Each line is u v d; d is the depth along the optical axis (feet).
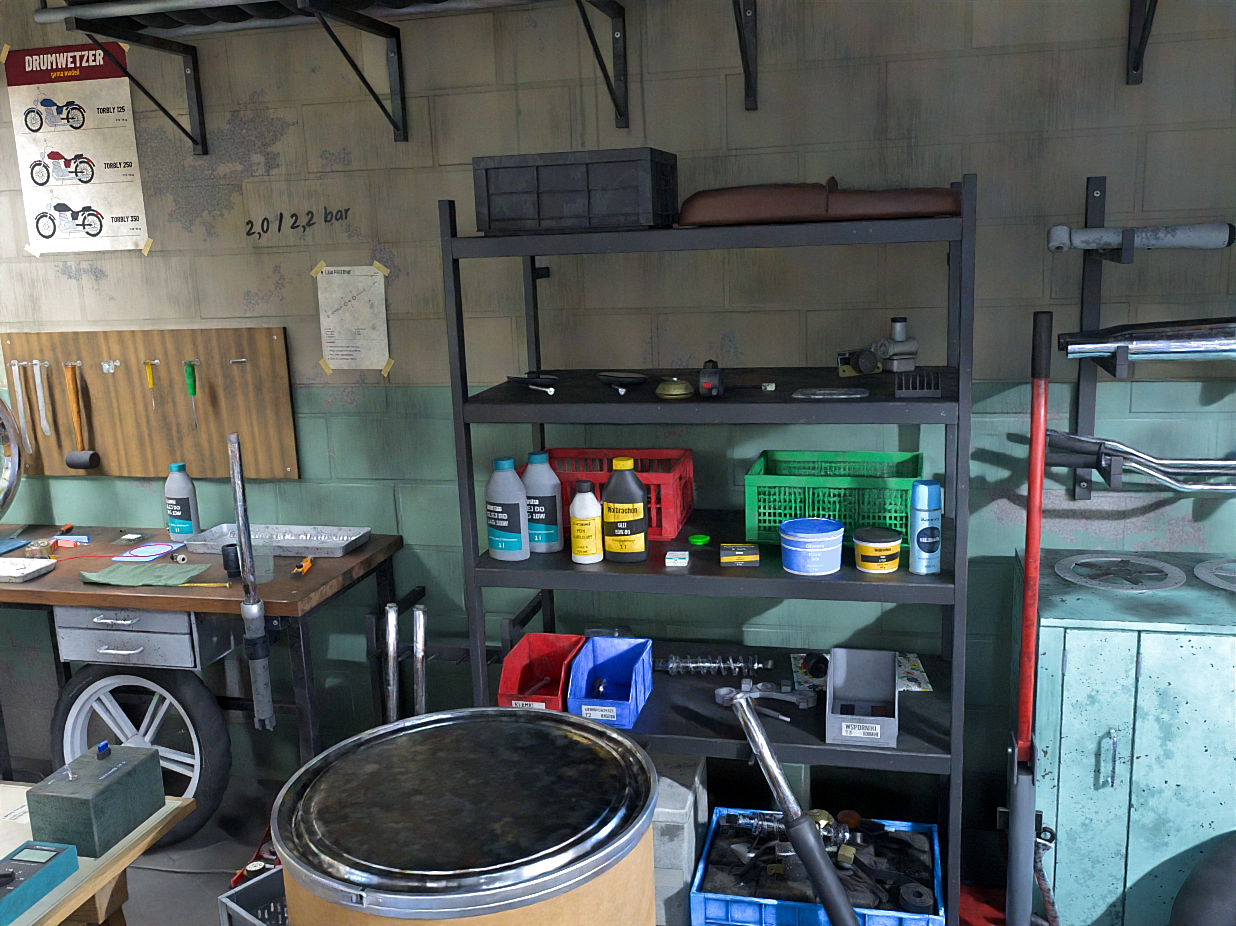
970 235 7.067
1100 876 7.899
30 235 11.352
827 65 9.219
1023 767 7.492
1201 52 8.557
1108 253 8.107
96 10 8.974
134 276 11.176
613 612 10.692
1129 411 9.217
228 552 9.782
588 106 9.751
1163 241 7.706
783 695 8.788
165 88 10.670
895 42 9.056
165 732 12.267
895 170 9.259
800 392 7.897
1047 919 8.059
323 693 11.668
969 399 7.277
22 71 10.983
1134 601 7.853
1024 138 8.980
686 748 8.279
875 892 8.277
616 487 8.244
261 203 10.679
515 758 5.873
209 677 11.974
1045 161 8.975
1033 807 7.437
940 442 9.631
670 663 9.331
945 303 9.388
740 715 8.046
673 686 9.175
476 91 9.964
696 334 9.941
